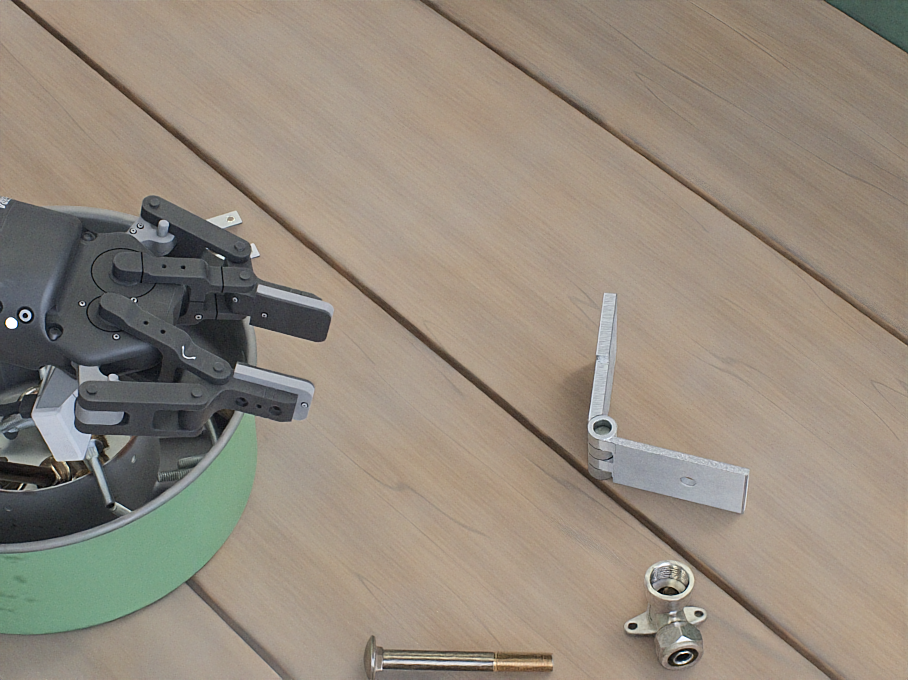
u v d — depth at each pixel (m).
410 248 1.354
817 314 1.312
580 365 1.286
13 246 0.980
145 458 1.198
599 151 1.413
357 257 1.349
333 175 1.400
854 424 1.251
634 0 1.521
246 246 1.046
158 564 1.146
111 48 1.493
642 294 1.325
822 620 1.157
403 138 1.424
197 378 1.011
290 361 1.291
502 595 1.172
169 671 1.140
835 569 1.180
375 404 1.267
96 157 1.416
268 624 1.161
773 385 1.273
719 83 1.459
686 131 1.426
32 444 1.246
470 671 1.139
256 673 1.139
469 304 1.321
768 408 1.261
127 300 0.996
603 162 1.406
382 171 1.402
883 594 1.168
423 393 1.272
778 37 1.492
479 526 1.205
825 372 1.279
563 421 1.256
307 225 1.369
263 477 1.230
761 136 1.422
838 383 1.273
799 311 1.313
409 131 1.428
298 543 1.198
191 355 0.994
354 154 1.414
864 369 1.281
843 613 1.160
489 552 1.192
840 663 1.138
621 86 1.457
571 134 1.425
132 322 0.992
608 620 1.160
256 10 1.519
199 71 1.474
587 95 1.451
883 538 1.194
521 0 1.522
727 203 1.379
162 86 1.464
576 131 1.427
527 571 1.183
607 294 1.236
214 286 1.026
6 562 1.101
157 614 1.165
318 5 1.521
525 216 1.372
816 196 1.382
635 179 1.395
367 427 1.255
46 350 0.988
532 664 1.127
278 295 1.032
